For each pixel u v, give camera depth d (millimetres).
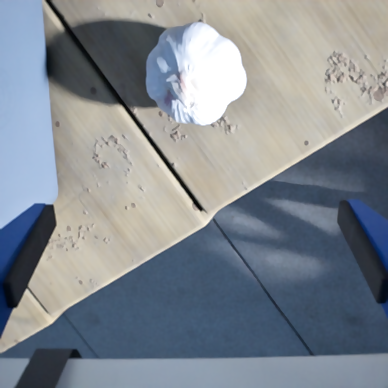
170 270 1283
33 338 1570
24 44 273
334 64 246
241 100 269
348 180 1040
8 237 104
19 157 284
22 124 281
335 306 1156
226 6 254
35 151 298
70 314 1469
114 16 277
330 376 53
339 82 248
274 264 1172
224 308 1267
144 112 292
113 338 1443
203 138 285
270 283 1194
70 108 308
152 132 294
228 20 256
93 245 341
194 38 230
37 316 387
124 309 1386
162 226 316
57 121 315
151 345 1400
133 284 1342
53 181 321
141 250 328
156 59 237
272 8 246
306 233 1116
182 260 1258
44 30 295
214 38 235
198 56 228
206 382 52
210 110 243
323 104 255
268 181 1103
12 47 263
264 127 270
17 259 99
